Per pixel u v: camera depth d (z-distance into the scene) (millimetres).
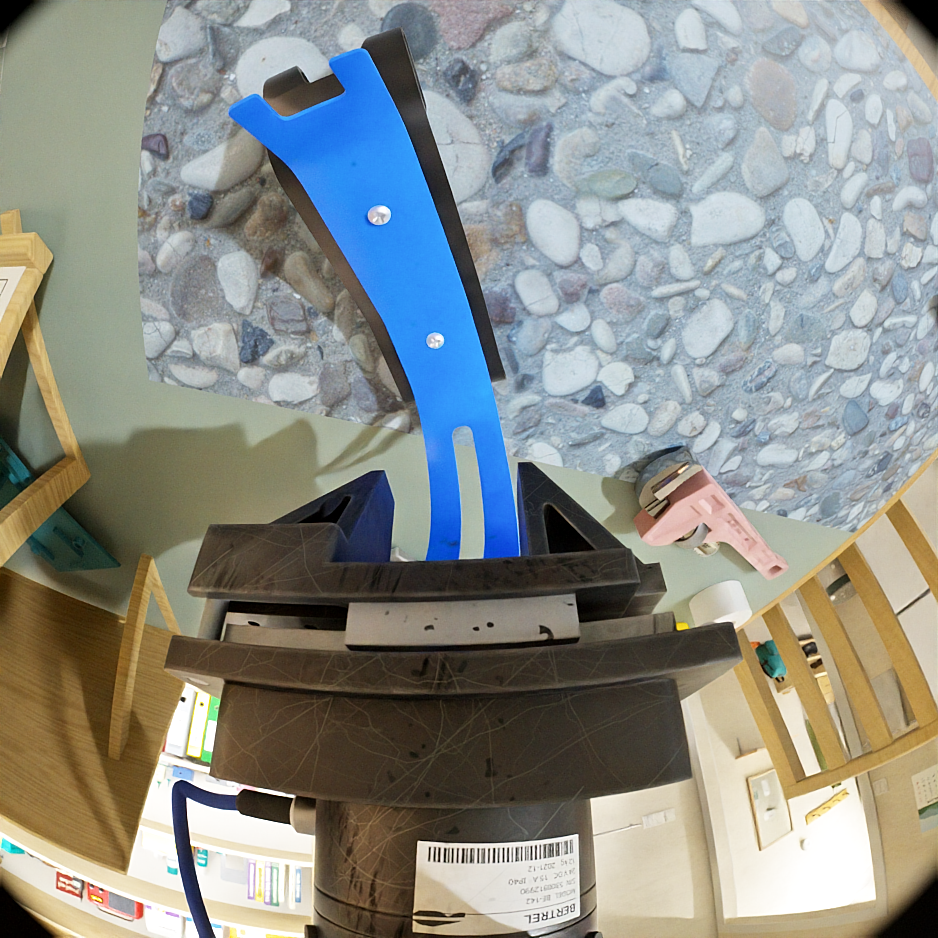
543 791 53
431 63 117
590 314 196
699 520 283
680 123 131
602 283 185
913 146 107
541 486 120
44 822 142
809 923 860
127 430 231
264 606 83
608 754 56
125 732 267
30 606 336
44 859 627
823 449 270
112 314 176
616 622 75
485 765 56
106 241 149
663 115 129
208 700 1547
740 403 237
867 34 73
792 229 158
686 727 2450
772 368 218
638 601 98
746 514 324
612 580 72
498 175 151
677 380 224
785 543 367
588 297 190
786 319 195
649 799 2039
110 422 226
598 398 232
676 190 152
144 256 157
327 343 201
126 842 177
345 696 65
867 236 153
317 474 267
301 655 66
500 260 177
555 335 204
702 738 2348
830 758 449
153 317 180
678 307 193
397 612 74
